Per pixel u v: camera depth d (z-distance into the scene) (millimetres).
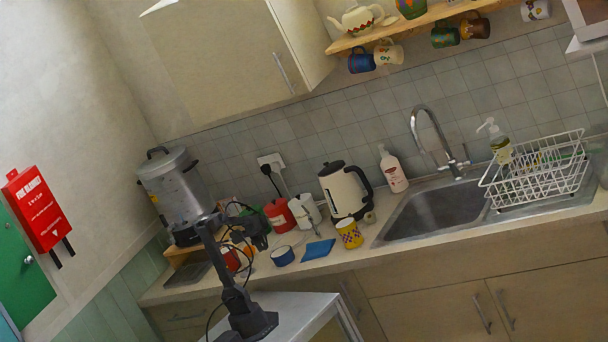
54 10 4291
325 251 3883
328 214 4234
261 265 4060
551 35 3608
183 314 4276
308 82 3812
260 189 4518
